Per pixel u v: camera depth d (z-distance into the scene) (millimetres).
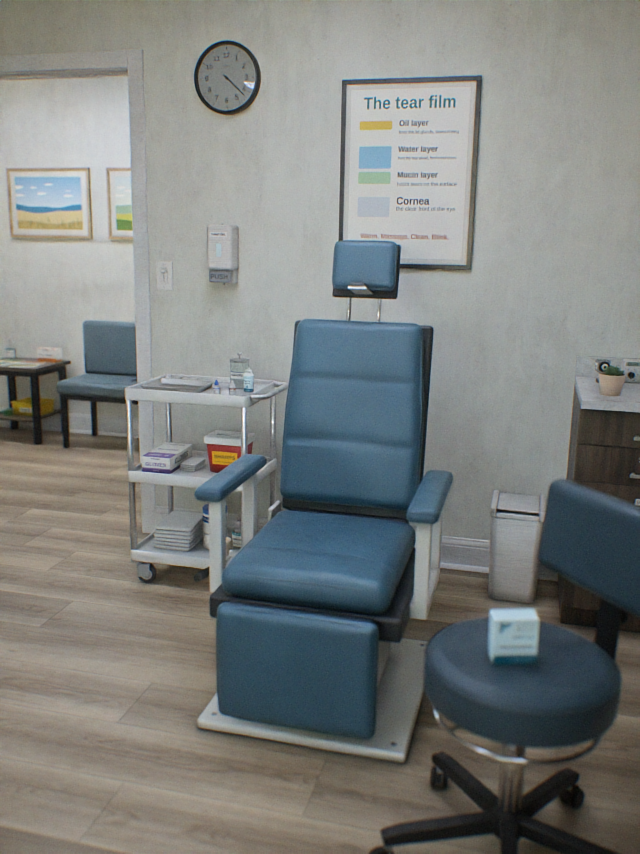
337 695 2111
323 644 2092
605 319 3150
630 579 1675
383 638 2141
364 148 3233
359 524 2516
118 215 5392
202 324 3576
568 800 2003
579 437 2776
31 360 5648
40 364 5468
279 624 2115
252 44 3274
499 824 1794
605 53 2962
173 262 3551
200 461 3297
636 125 2985
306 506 2725
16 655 2702
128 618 2980
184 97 3388
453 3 3056
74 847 1856
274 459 3379
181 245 3525
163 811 1978
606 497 1761
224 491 2286
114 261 5485
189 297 3566
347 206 3297
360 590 2115
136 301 3615
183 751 2211
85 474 4784
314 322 2652
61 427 5746
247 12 3253
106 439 5626
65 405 5308
